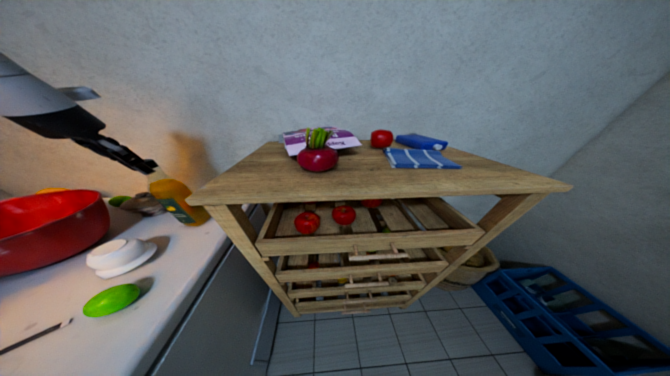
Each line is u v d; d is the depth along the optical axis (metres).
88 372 0.221
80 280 0.337
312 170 0.314
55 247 0.339
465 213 1.041
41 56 0.429
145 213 0.532
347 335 0.799
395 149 0.448
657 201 0.586
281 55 0.460
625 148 0.642
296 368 0.699
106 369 0.223
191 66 0.463
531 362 0.714
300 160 0.302
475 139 0.683
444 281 0.881
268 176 0.315
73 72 0.455
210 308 0.380
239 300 0.503
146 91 0.496
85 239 0.382
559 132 0.688
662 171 0.574
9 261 0.300
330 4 0.401
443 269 0.534
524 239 0.987
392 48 0.466
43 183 0.688
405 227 0.474
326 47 0.455
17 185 0.686
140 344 0.247
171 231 0.469
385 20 0.427
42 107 0.221
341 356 0.732
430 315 0.875
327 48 0.457
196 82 0.489
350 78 0.508
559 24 0.455
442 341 0.778
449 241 0.404
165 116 0.546
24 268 0.327
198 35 0.423
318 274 0.491
